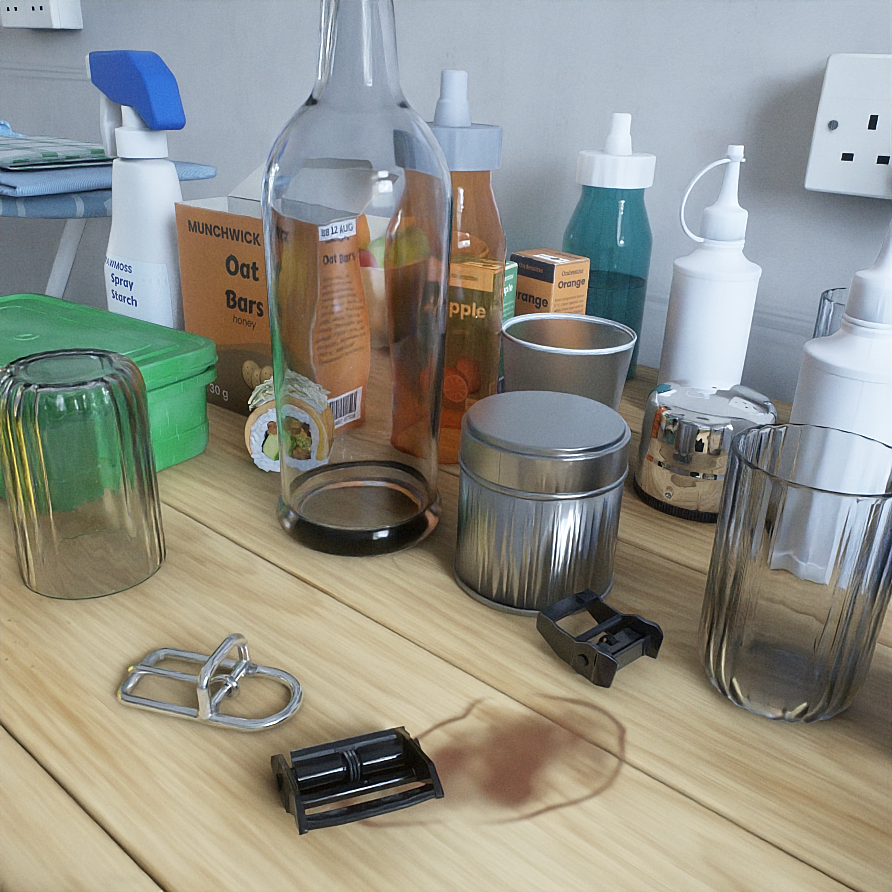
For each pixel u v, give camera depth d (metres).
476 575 0.397
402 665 0.356
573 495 0.366
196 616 0.382
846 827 0.286
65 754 0.304
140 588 0.401
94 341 0.516
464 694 0.340
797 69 0.613
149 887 0.256
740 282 0.566
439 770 0.302
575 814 0.287
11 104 1.358
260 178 0.611
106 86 0.613
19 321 0.549
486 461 0.372
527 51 0.747
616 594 0.410
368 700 0.335
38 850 0.267
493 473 0.371
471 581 0.401
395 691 0.341
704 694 0.345
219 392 0.608
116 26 1.121
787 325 0.669
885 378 0.381
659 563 0.437
